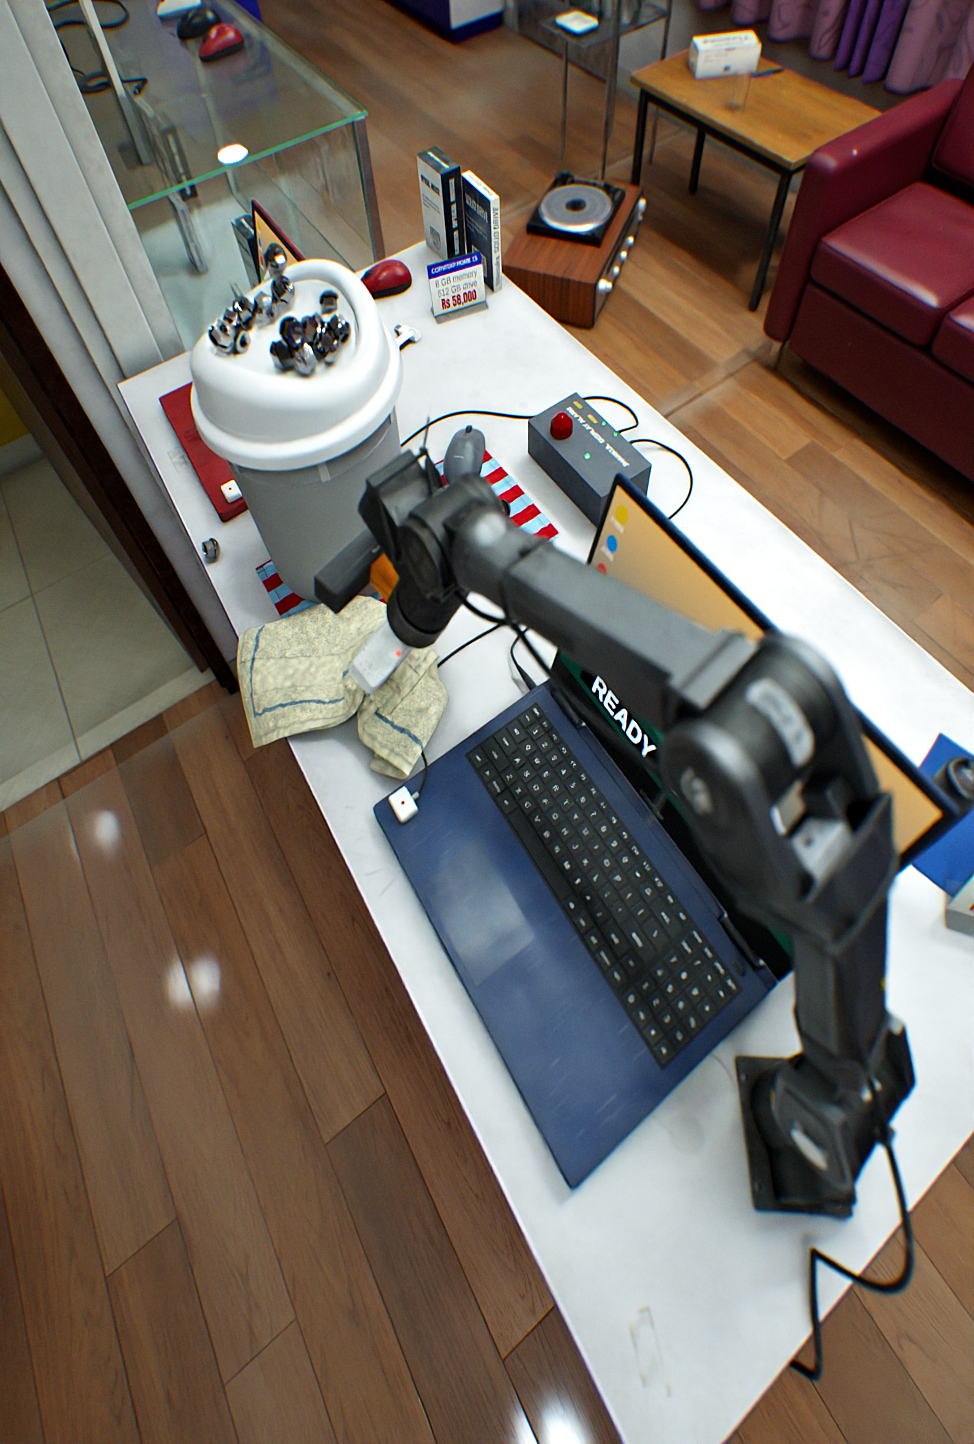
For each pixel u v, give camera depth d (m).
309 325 0.660
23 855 1.606
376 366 0.688
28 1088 1.361
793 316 2.139
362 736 0.756
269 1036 1.383
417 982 0.646
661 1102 0.587
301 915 1.500
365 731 0.761
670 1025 0.600
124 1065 1.372
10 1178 1.287
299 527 0.756
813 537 1.950
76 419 1.165
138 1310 1.180
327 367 0.685
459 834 0.698
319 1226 1.225
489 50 3.825
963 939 0.638
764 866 0.324
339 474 0.715
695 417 2.228
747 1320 0.515
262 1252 1.211
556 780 0.720
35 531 2.138
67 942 1.500
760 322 2.458
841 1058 0.401
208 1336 1.158
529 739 0.746
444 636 0.843
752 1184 0.551
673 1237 0.542
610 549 0.643
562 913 0.653
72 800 1.670
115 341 1.116
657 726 0.375
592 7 2.732
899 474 2.052
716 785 0.321
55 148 0.930
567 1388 1.101
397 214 2.983
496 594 0.459
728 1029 0.597
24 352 1.091
